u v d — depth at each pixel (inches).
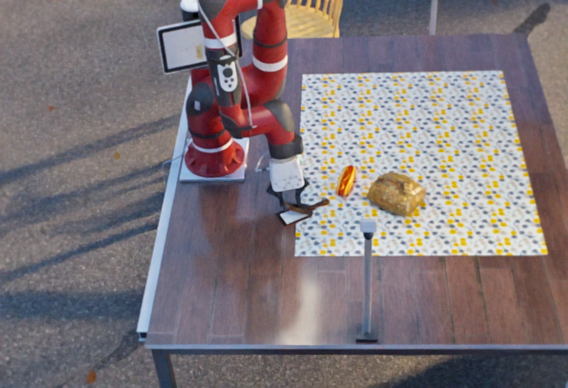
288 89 133.19
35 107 191.25
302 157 121.20
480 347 96.53
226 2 96.24
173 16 216.45
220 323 100.30
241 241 109.83
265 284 104.33
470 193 114.12
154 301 103.25
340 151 121.73
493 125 124.23
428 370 135.17
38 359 140.57
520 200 112.67
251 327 99.64
